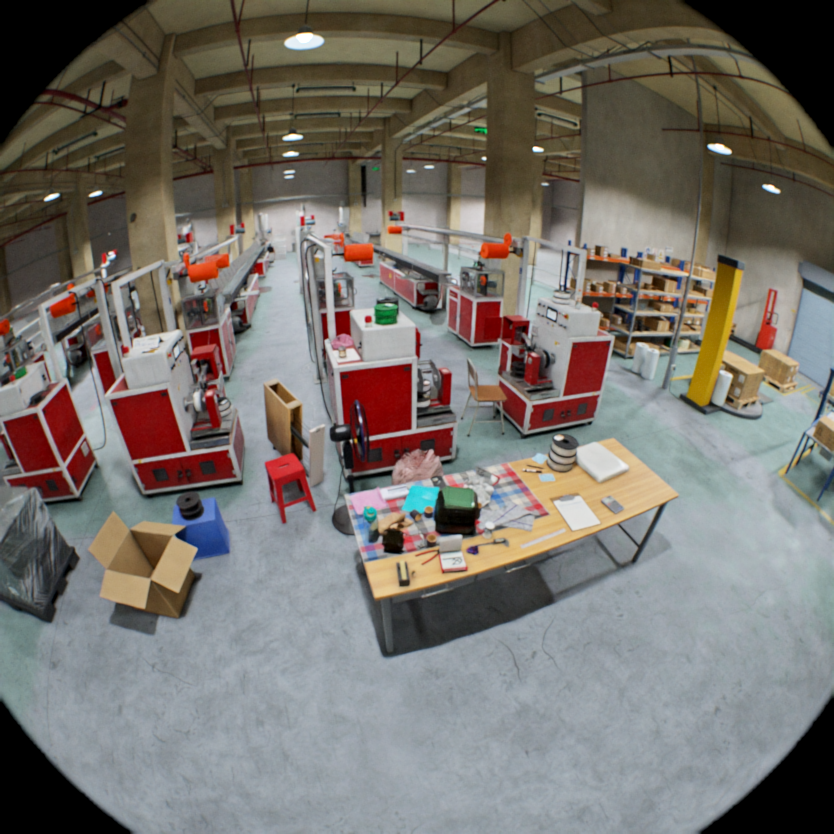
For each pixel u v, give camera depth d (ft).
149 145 13.814
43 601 6.065
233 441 11.249
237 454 11.605
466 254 65.807
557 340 13.299
